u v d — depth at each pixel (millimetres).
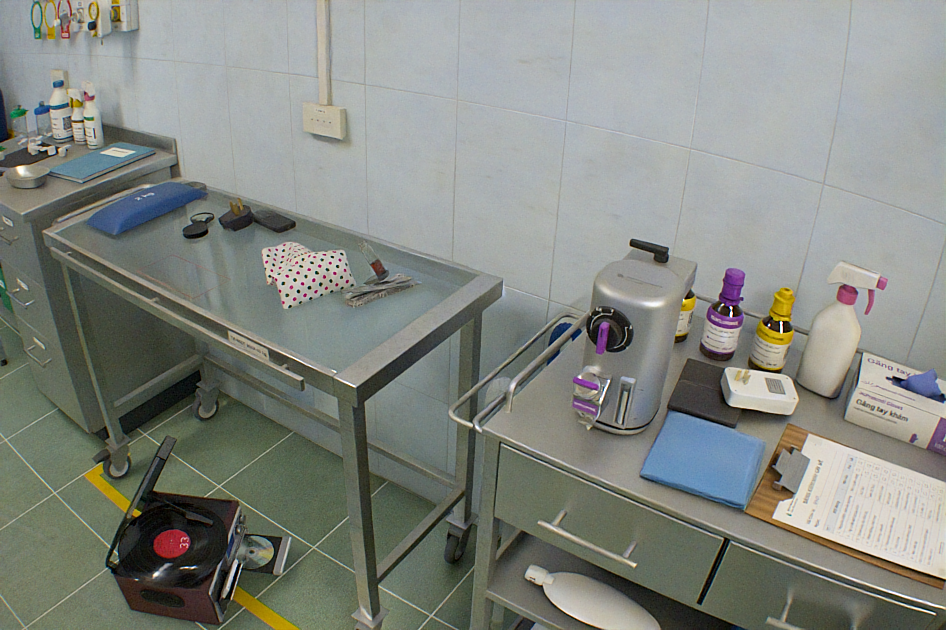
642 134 1245
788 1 992
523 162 1410
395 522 1975
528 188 1430
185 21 1792
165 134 2049
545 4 1236
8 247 1881
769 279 1220
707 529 830
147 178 2004
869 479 875
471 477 1742
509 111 1378
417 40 1422
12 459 2042
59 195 1745
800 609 791
